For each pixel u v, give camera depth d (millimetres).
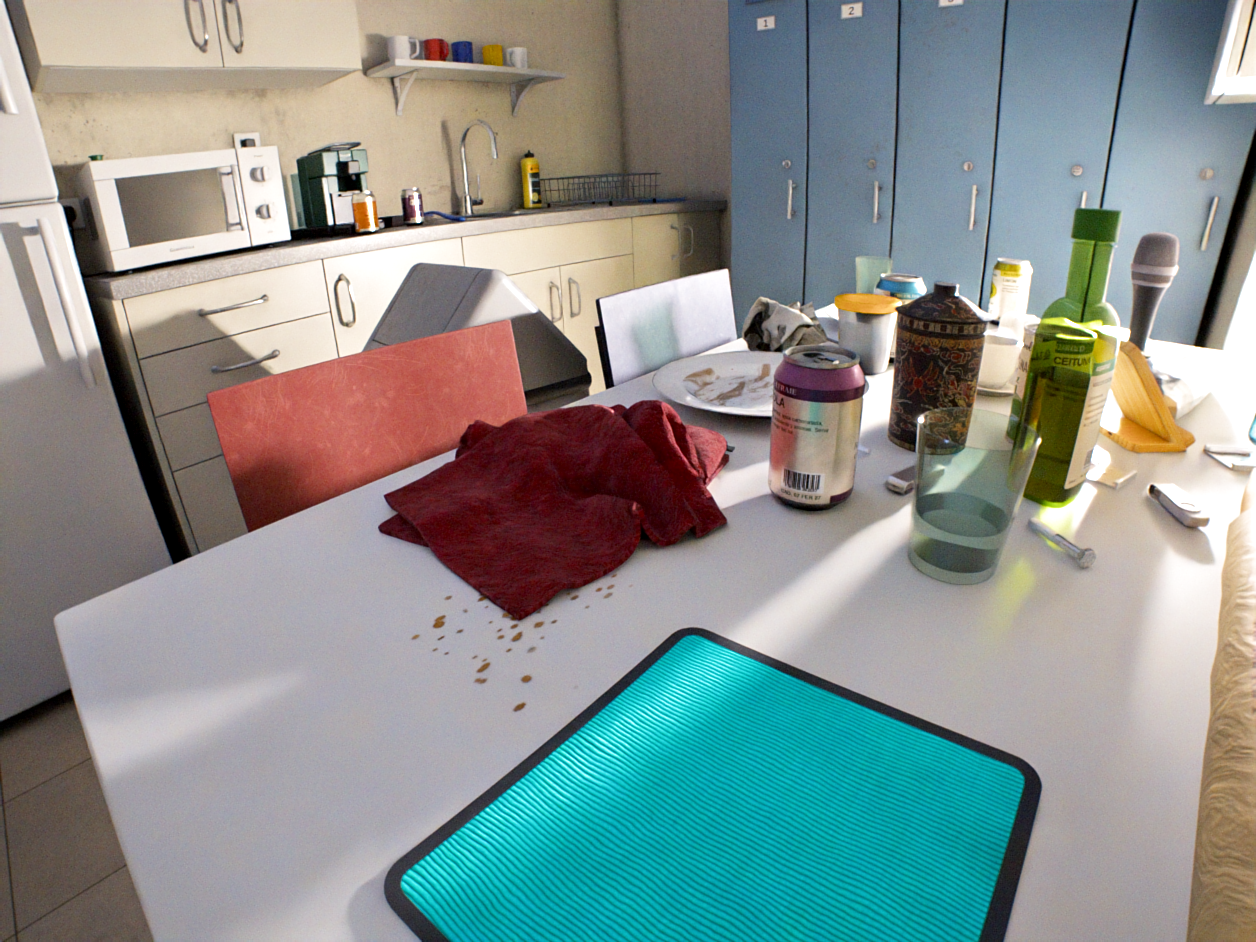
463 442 564
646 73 2783
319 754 275
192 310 1338
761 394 704
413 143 2214
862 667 312
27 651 1154
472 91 2330
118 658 335
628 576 404
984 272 1745
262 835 233
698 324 1239
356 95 1999
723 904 202
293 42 1539
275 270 1464
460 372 856
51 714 1213
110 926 805
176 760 267
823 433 432
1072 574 365
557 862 222
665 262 2595
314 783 259
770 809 238
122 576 1285
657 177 2960
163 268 1360
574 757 271
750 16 1905
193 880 212
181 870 215
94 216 1311
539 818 241
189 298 1326
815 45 1807
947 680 296
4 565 1095
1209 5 1166
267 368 1513
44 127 1379
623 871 217
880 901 196
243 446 678
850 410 428
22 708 1162
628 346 1075
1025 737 256
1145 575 355
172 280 1255
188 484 1425
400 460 826
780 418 450
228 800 248
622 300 1055
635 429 491
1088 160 1435
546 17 2477
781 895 203
